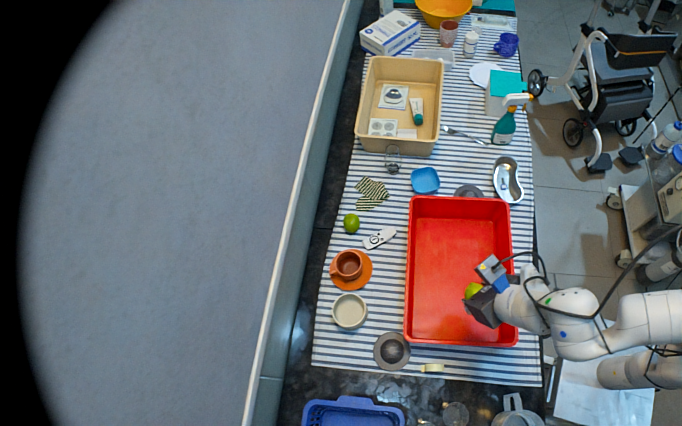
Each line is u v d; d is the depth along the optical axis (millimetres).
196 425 464
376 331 1031
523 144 1288
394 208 1186
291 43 694
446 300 1063
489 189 1214
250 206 597
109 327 307
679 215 1375
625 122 2266
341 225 1162
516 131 1311
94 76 255
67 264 255
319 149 1172
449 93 1383
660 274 1648
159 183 367
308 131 860
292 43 700
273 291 714
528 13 2897
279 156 703
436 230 1151
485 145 1279
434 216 1161
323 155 1227
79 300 270
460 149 1278
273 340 897
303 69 784
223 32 449
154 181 358
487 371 989
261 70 580
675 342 396
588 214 2131
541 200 2167
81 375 271
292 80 727
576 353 452
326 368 994
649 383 732
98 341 293
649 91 1947
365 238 1144
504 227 1066
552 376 1646
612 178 2234
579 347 449
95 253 286
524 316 545
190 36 381
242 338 602
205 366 487
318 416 909
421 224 1159
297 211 1007
